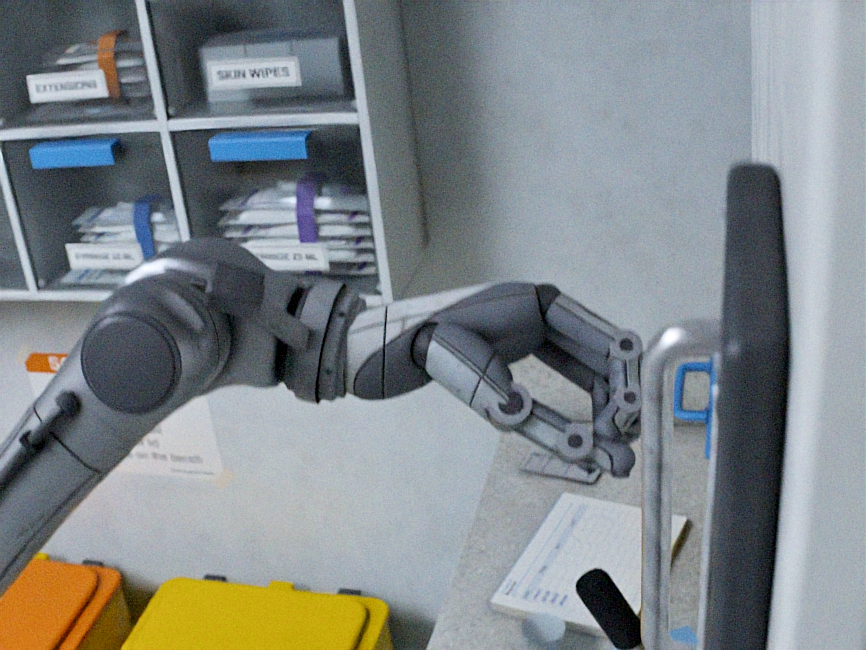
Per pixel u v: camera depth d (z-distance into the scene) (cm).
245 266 61.6
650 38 124.3
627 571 120.9
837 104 14.0
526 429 58.1
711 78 124.8
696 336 32.5
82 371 53.5
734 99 125.3
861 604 17.7
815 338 15.7
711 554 22.4
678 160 130.6
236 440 167.0
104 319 52.7
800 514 17.2
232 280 53.3
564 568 122.6
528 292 59.8
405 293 148.0
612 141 131.4
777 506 20.1
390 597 175.1
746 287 20.2
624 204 134.9
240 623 163.1
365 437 160.9
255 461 168.0
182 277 57.1
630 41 125.1
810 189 14.9
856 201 14.6
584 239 138.4
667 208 133.8
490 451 157.0
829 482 16.7
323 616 162.9
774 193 23.9
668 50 124.5
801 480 17.0
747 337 18.8
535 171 135.6
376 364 59.4
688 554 124.1
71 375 54.4
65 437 55.1
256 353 59.3
